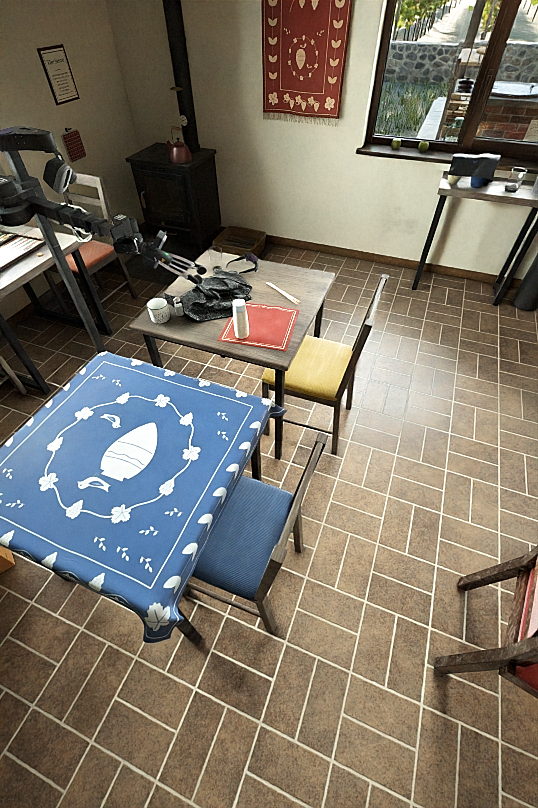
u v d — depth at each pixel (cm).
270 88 281.2
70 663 146.5
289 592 162.8
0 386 245.4
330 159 301.7
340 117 279.6
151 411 132.7
